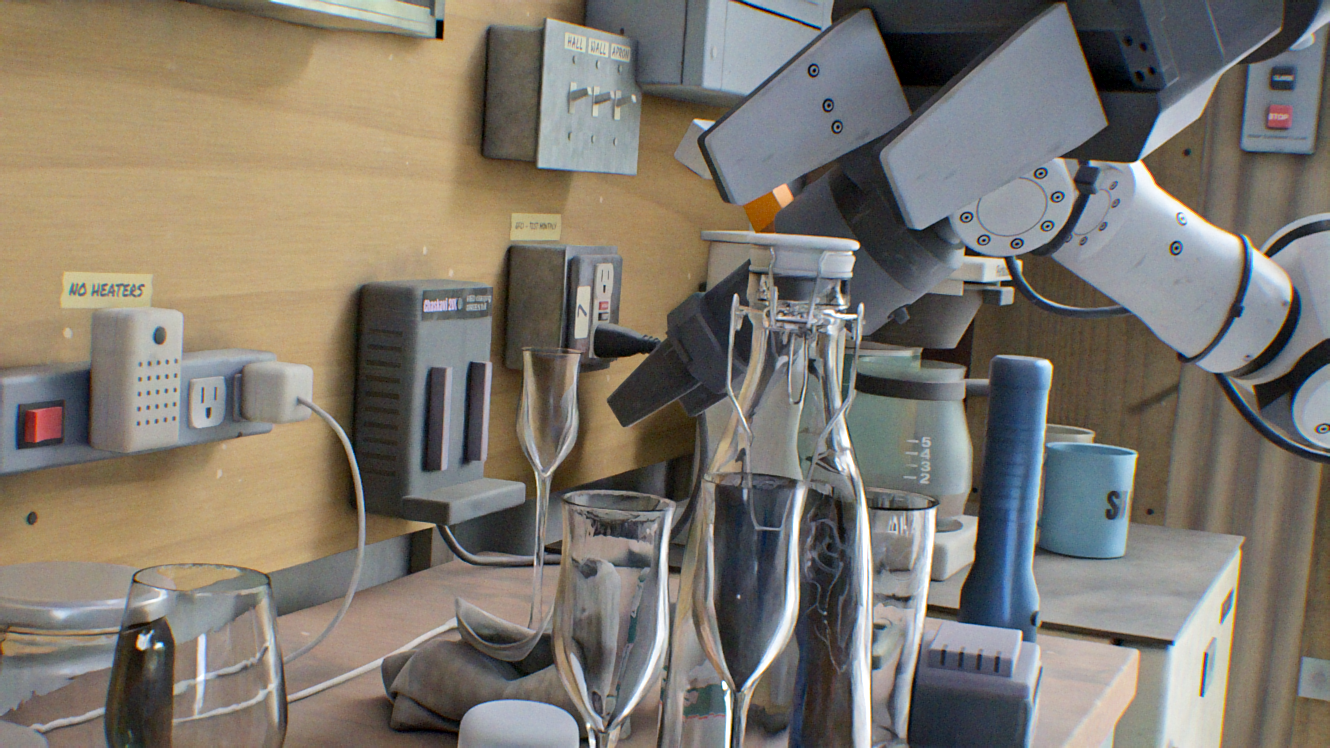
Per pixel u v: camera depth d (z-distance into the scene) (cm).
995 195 99.7
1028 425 133.6
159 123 113.8
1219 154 210.7
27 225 104.3
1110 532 173.4
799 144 51.3
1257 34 47.8
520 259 157.7
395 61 138.1
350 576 148.5
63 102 105.8
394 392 136.0
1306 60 202.1
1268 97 203.9
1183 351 111.8
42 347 106.5
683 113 190.5
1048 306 116.0
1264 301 109.0
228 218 121.4
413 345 135.2
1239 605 214.4
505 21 153.2
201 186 118.4
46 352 106.8
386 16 121.6
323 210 131.5
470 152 150.2
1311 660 211.5
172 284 116.8
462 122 148.5
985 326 223.1
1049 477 175.4
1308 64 202.0
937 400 161.9
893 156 43.3
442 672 105.2
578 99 153.4
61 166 106.3
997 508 134.6
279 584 139.1
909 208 43.8
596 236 174.3
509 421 162.0
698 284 199.7
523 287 157.8
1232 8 47.1
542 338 157.5
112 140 110.0
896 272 105.0
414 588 142.7
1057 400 220.5
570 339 157.1
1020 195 99.7
